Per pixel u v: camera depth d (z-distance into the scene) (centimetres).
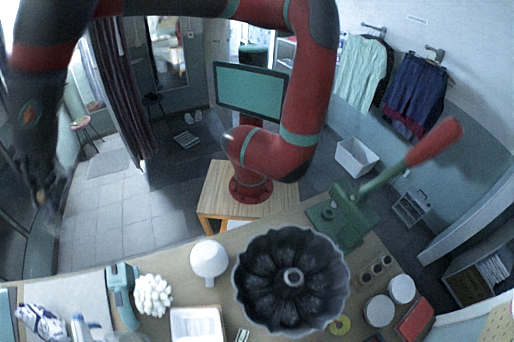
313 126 41.2
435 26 85.9
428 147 22.6
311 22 26.8
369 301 36.7
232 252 48.4
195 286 40.6
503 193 57.2
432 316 32.2
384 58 122.8
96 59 89.2
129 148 147.1
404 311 35.3
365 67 143.6
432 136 21.7
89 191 151.8
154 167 184.0
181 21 174.0
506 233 58.1
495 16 39.3
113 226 131.1
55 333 14.6
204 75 237.1
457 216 111.4
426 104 101.7
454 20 69.7
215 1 26.0
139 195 157.5
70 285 30.4
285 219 56.8
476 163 90.9
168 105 241.3
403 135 140.1
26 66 6.7
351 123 208.8
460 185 106.8
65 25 8.0
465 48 72.8
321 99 37.0
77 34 10.2
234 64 49.5
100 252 112.3
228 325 34.7
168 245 128.8
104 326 26.4
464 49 73.9
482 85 71.8
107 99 110.6
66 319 22.8
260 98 53.3
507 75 50.8
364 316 35.3
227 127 199.2
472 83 78.6
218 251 42.2
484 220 70.3
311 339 32.9
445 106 105.5
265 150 52.1
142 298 30.7
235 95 56.7
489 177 81.5
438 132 20.6
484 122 78.5
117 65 97.7
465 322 20.2
